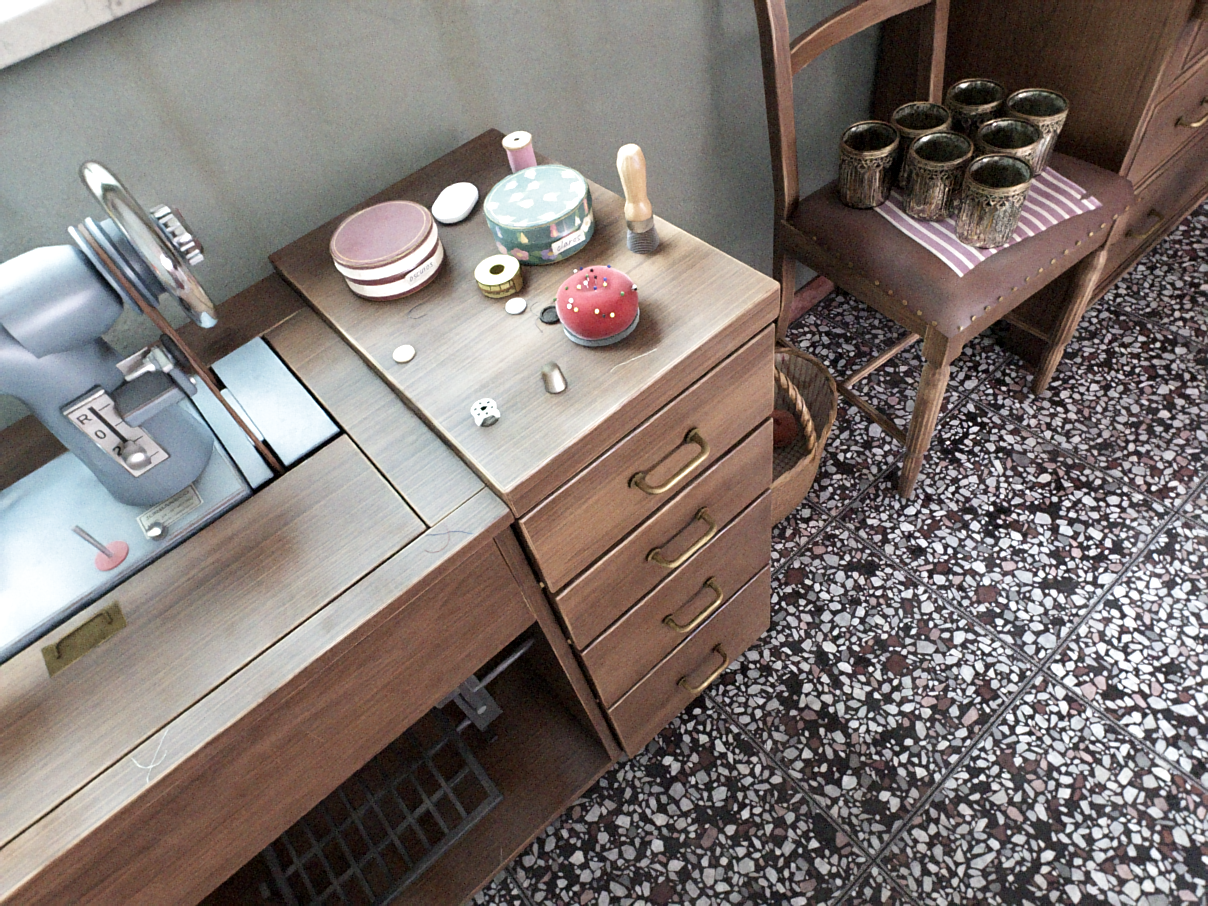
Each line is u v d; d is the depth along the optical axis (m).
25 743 0.527
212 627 0.560
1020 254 1.069
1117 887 1.000
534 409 0.614
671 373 0.624
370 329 0.708
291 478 0.638
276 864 1.041
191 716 0.519
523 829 1.086
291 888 1.021
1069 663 1.180
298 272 0.783
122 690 0.540
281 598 0.566
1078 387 1.489
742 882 1.071
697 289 0.670
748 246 1.471
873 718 1.176
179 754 0.504
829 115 1.410
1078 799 1.068
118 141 0.719
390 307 0.724
